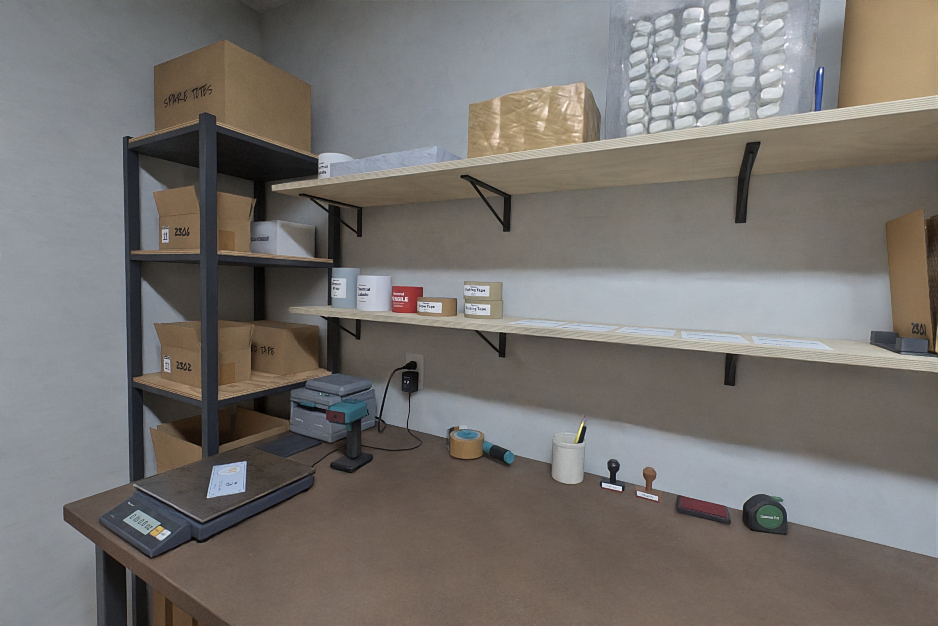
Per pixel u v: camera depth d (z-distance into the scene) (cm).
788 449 90.2
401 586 66.8
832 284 85.6
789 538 83.1
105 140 128.5
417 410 138.4
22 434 116.5
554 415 115.5
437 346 133.6
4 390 113.0
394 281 141.0
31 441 118.1
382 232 142.8
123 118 132.1
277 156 133.0
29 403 117.3
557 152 81.7
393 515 86.9
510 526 84.2
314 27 154.8
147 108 137.4
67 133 121.0
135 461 136.3
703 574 71.8
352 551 75.0
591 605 64.0
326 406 122.7
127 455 138.1
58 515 124.0
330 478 102.2
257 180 167.0
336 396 125.0
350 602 63.1
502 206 120.7
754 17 73.5
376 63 141.2
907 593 68.7
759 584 69.7
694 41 78.0
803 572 73.1
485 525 84.3
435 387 134.5
